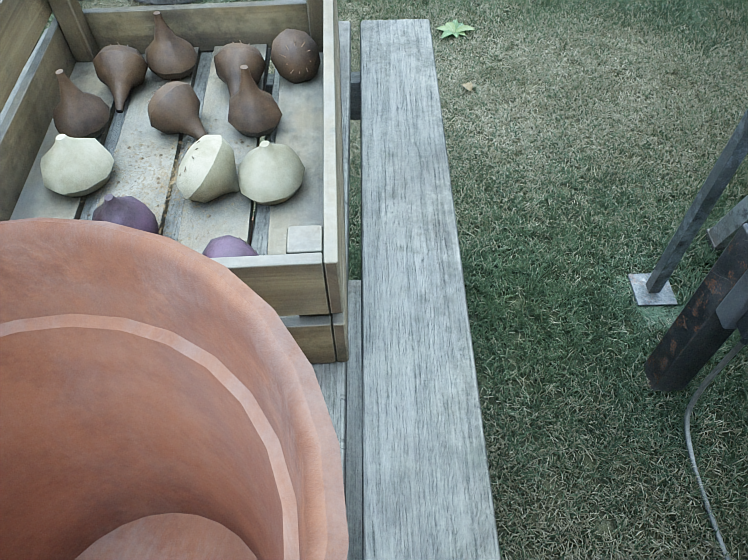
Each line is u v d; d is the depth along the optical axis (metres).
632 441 1.038
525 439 1.050
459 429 0.408
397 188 0.547
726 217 1.230
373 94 0.631
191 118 0.562
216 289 0.206
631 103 1.598
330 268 0.348
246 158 0.508
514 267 1.261
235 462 0.278
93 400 0.285
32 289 0.240
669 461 1.011
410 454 0.398
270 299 0.370
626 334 1.175
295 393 0.181
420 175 0.557
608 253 1.284
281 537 0.216
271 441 0.218
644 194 1.378
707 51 1.722
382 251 0.503
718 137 1.507
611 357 1.145
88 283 0.238
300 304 0.376
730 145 0.929
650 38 1.767
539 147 1.498
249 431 0.234
